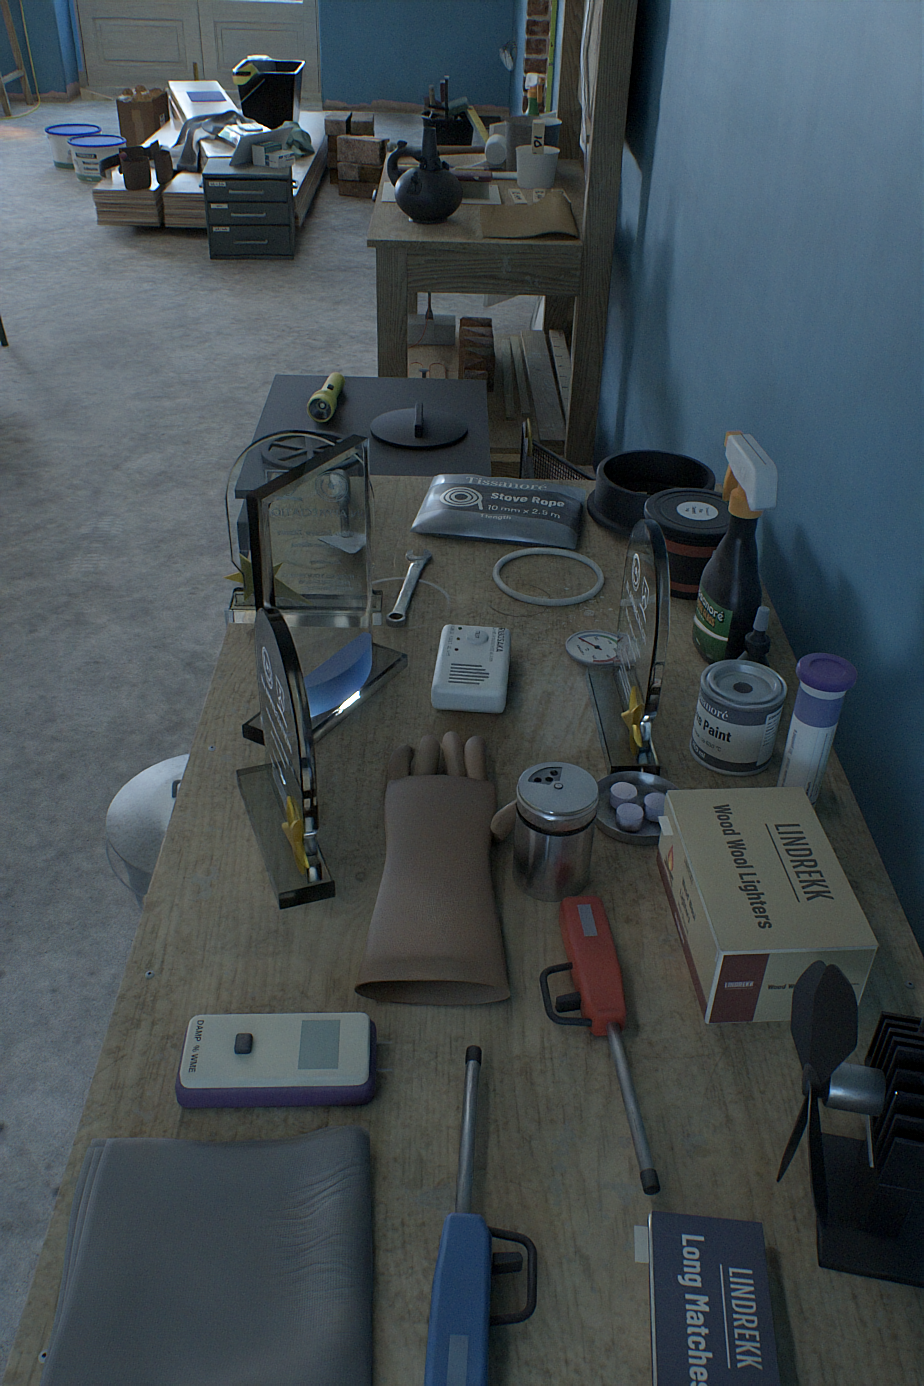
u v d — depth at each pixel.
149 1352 0.640
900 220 1.092
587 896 0.906
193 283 4.949
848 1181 0.734
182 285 4.922
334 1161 0.722
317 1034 0.790
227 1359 0.637
